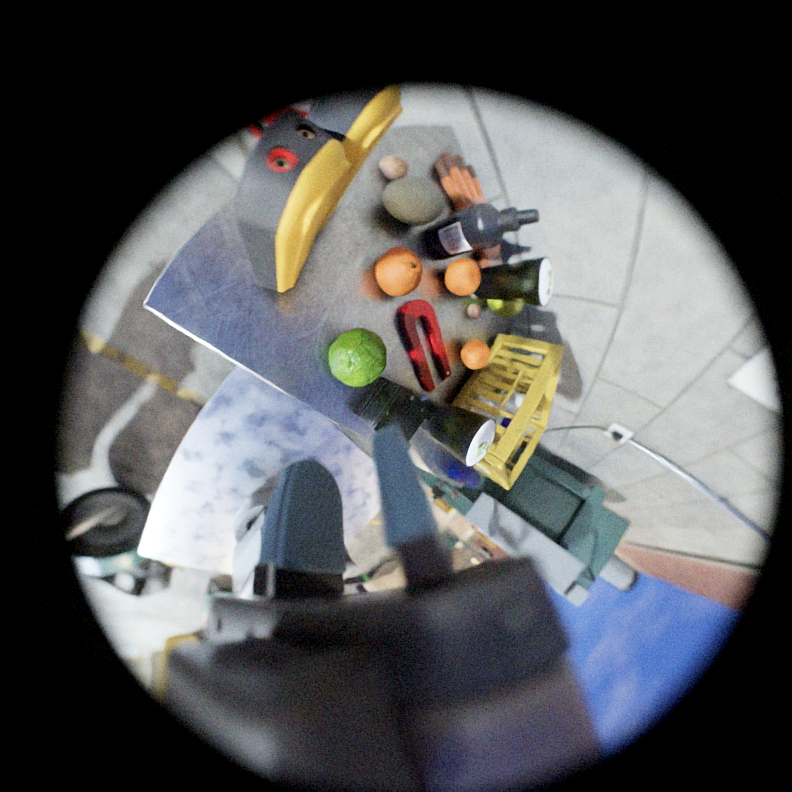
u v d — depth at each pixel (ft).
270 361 0.426
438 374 0.993
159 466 1.128
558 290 0.741
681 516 0.857
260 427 0.731
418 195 0.240
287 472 0.190
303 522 0.172
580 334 0.901
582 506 2.202
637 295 0.359
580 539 2.019
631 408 0.952
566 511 2.471
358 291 0.486
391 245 0.431
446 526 13.081
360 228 0.332
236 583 0.503
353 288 0.469
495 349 1.111
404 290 0.493
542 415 1.673
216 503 0.650
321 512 0.213
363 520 1.761
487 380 1.090
